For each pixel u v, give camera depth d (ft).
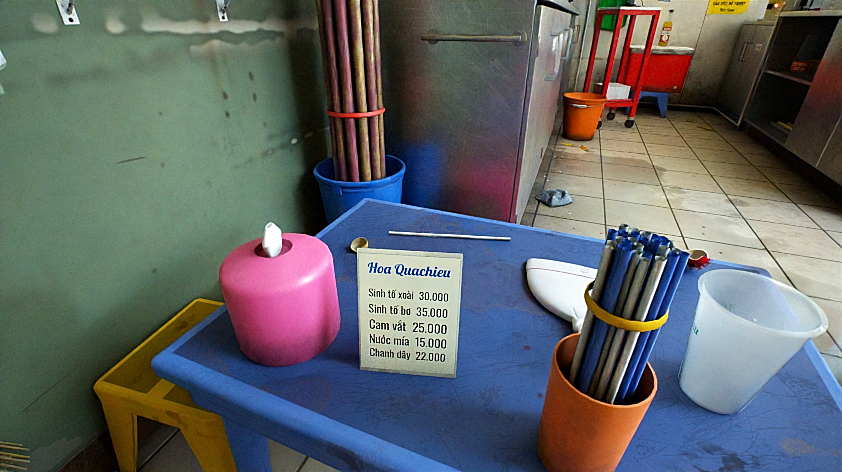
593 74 13.033
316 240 1.478
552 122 8.006
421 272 1.253
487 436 1.161
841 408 1.229
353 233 2.259
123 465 2.314
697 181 7.031
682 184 6.899
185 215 2.698
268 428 1.301
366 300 1.301
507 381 1.339
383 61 3.815
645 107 12.920
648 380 0.930
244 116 3.031
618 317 0.777
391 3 3.538
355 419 1.211
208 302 2.684
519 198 4.136
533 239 2.199
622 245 0.763
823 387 1.302
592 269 1.857
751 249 4.943
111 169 2.192
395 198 3.731
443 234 2.212
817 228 5.446
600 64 12.826
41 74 1.816
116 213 2.261
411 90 3.849
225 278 1.276
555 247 2.122
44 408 2.072
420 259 1.241
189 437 2.001
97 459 2.383
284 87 3.388
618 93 10.110
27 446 2.022
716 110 11.840
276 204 3.566
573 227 5.467
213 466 2.043
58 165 1.949
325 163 3.934
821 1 8.569
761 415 1.213
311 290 1.306
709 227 5.470
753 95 9.649
